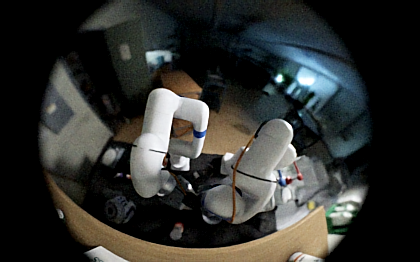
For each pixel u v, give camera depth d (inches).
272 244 3.86
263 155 6.27
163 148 7.64
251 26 82.78
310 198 19.32
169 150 15.34
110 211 8.60
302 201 19.33
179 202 9.52
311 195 20.45
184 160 21.63
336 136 82.63
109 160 17.95
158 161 6.90
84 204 9.45
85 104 28.80
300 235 3.84
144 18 41.51
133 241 3.17
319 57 53.36
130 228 11.41
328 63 47.03
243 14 53.99
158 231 12.92
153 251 3.09
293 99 172.81
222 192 6.89
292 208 18.16
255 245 4.01
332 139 91.67
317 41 29.99
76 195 11.44
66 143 18.43
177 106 10.40
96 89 82.18
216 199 6.52
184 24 134.34
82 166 28.42
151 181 6.57
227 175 23.90
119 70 44.85
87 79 55.29
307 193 22.23
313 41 34.73
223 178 23.25
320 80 105.22
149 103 7.20
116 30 21.50
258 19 54.11
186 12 68.46
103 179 15.85
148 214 14.75
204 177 22.77
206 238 13.65
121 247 2.45
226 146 71.82
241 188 6.66
